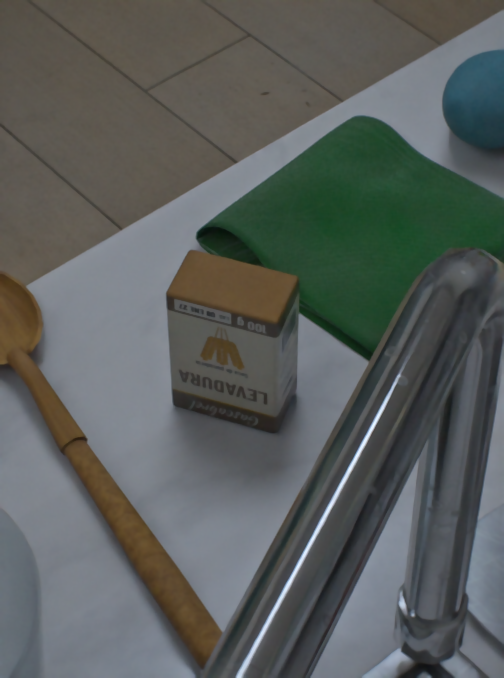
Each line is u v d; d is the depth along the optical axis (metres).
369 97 1.086
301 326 0.954
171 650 0.813
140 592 0.836
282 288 0.849
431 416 0.381
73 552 0.852
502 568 0.834
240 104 2.427
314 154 1.025
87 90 2.450
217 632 0.801
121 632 0.820
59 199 2.297
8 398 0.919
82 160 2.349
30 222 2.268
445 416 0.469
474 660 0.808
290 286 0.850
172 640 0.817
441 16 2.563
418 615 0.545
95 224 2.264
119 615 0.827
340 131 1.045
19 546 0.854
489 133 1.017
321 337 0.948
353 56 2.499
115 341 0.947
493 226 0.995
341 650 0.813
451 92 1.021
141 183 2.317
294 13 2.569
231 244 0.989
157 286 0.975
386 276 0.969
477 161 1.045
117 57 2.500
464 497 0.495
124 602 0.832
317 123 1.069
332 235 0.992
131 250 0.995
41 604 0.831
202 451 0.895
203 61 2.493
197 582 0.840
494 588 0.826
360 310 0.951
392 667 0.779
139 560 0.831
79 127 2.396
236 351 0.861
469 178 1.035
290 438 0.900
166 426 0.906
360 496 0.360
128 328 0.953
